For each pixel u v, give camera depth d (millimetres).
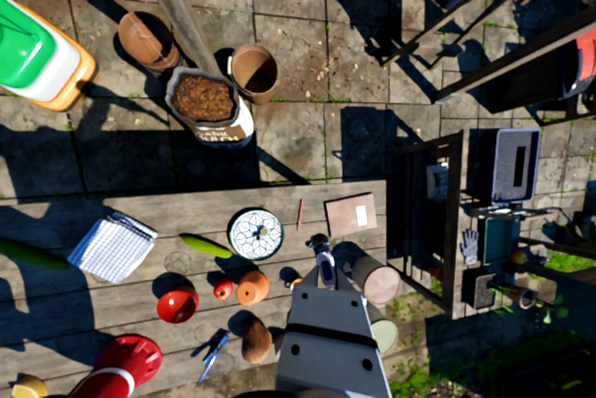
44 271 525
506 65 1081
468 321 1987
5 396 545
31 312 531
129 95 1138
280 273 667
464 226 1014
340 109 1415
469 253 1031
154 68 854
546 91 1338
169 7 608
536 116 1810
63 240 525
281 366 102
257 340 590
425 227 1423
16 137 1063
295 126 1365
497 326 2092
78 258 477
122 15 1088
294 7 1263
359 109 1445
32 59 855
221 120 866
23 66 847
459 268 1046
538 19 1671
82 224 529
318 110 1383
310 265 687
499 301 1143
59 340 554
